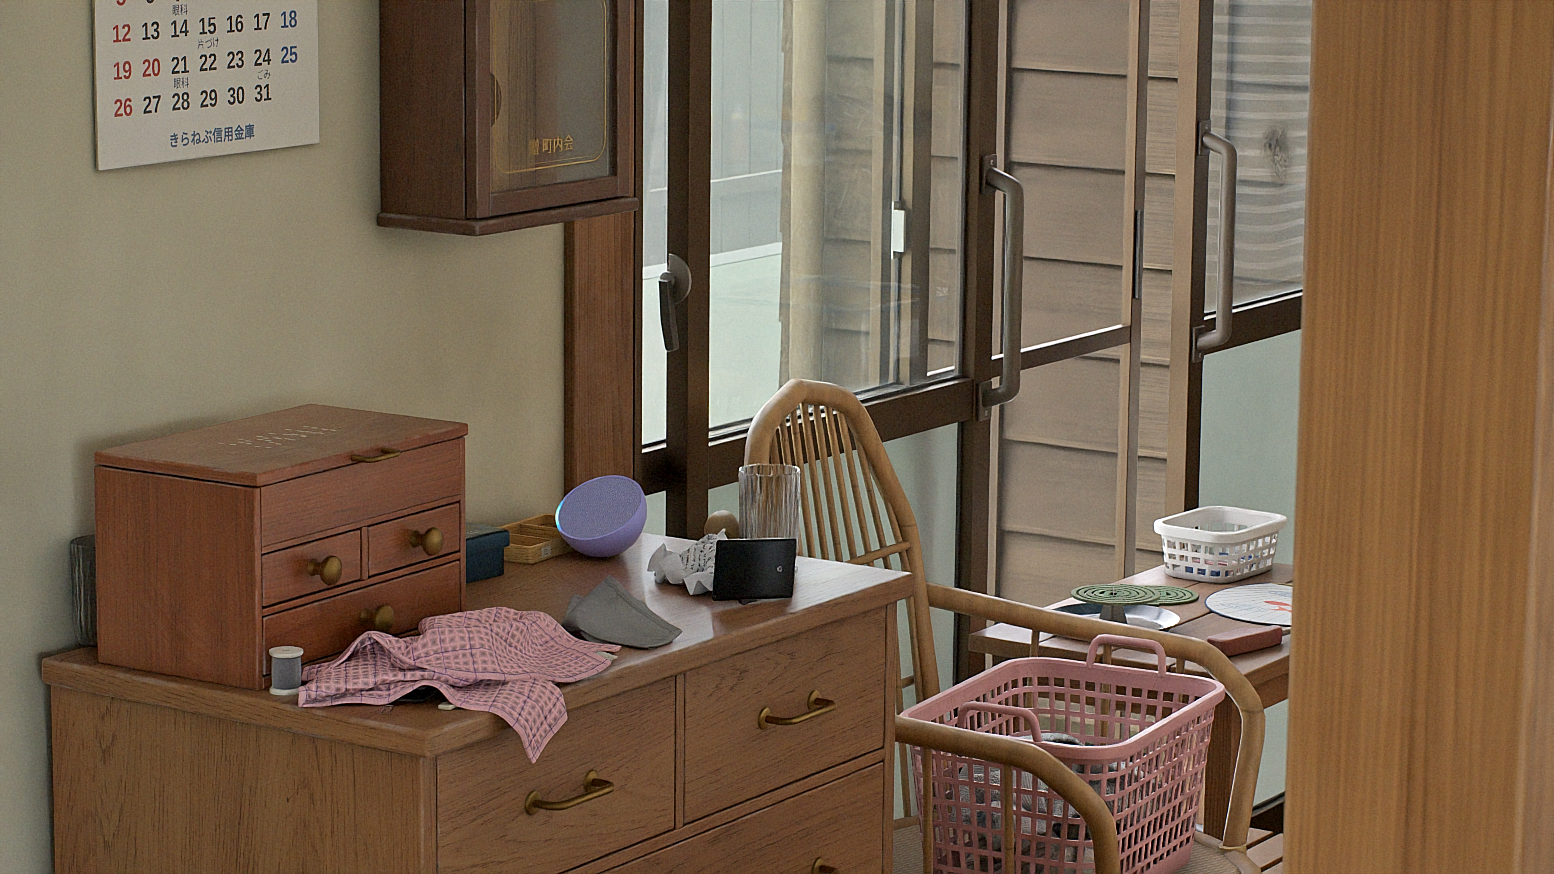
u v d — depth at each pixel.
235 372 3.936
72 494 3.757
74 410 3.747
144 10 3.759
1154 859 4.686
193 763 3.622
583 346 4.402
